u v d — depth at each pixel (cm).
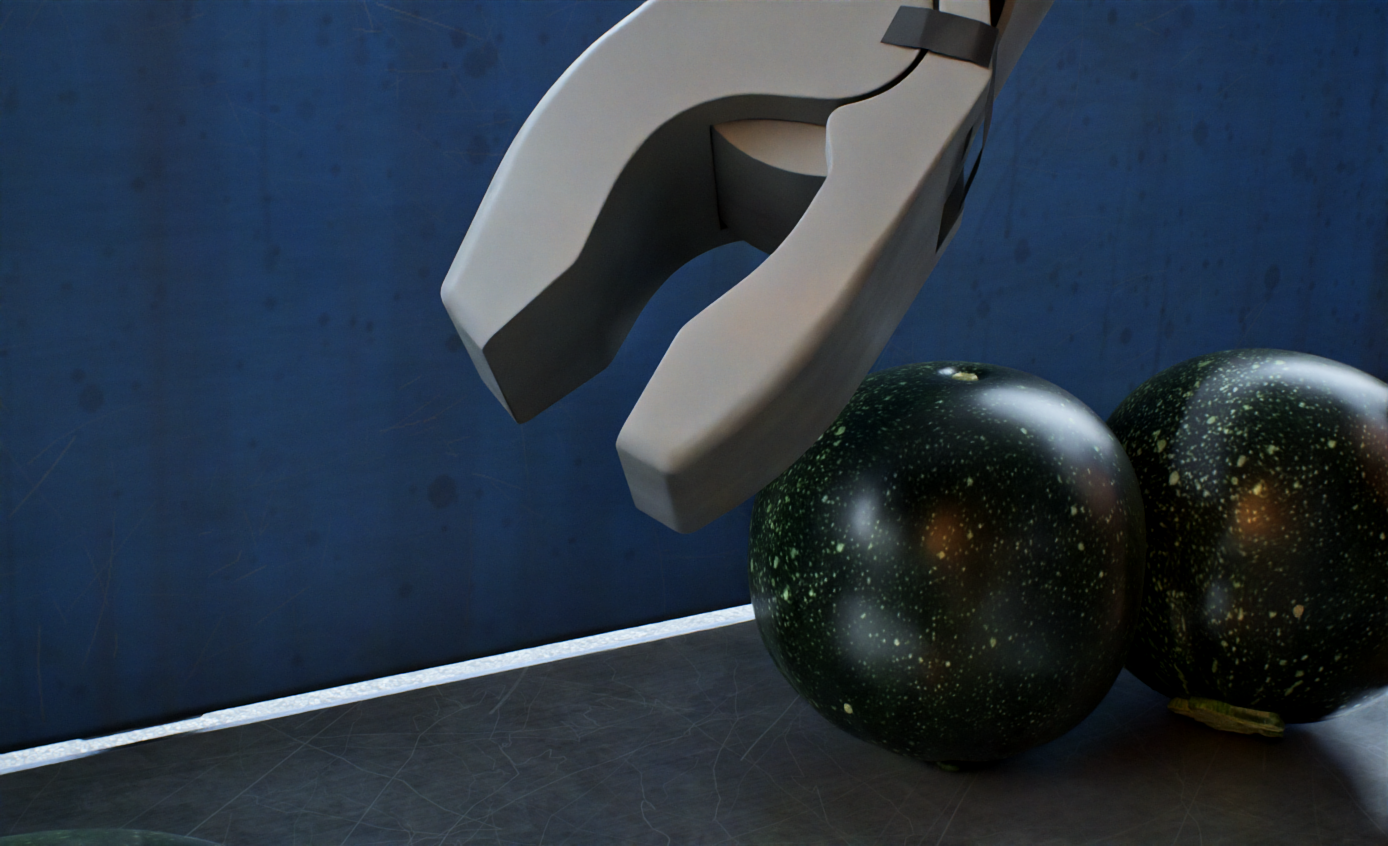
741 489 44.7
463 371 61.1
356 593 60.7
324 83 56.2
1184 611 58.2
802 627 55.4
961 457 53.7
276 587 59.1
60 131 52.2
